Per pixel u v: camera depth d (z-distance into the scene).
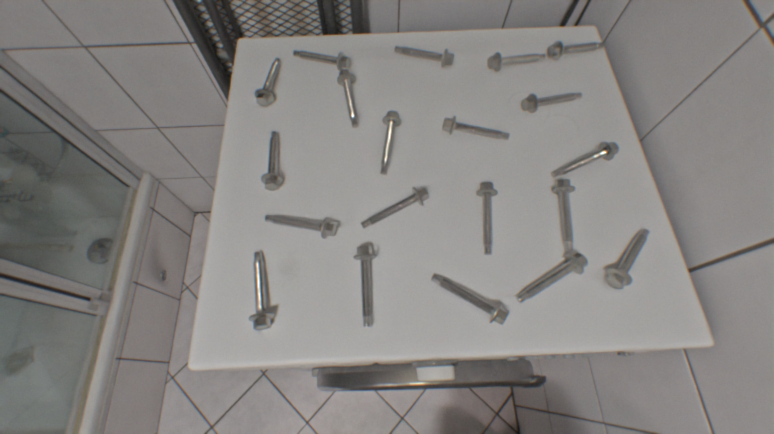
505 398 1.160
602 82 0.569
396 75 0.577
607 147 0.498
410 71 0.580
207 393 1.172
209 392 1.173
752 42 0.389
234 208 0.489
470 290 0.444
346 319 0.432
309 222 0.462
